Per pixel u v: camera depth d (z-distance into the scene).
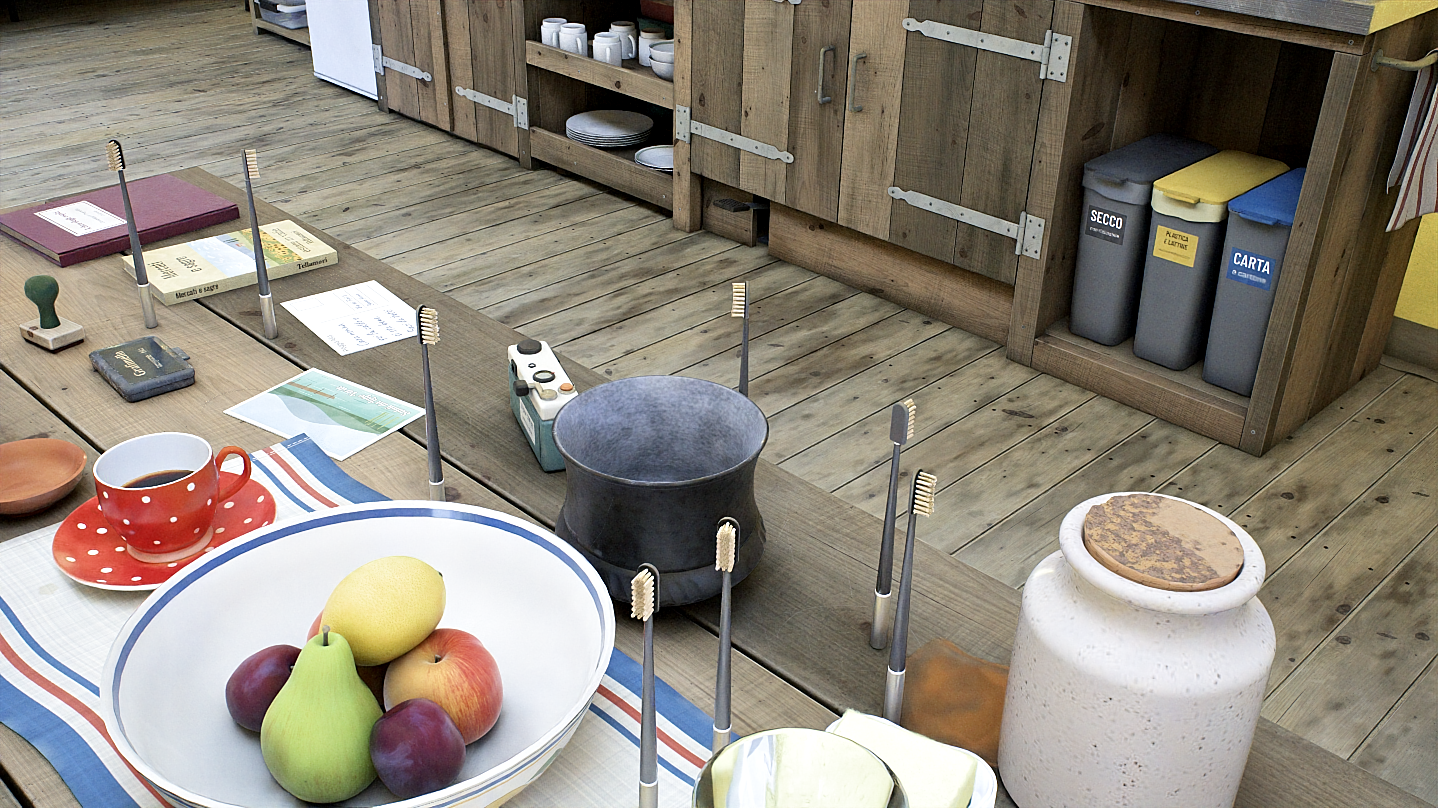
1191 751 0.732
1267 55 2.971
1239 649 0.730
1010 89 2.806
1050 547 2.391
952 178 2.984
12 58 5.030
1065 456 2.668
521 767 0.721
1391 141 2.565
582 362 2.981
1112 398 2.876
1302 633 2.194
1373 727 2.004
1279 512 2.508
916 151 3.030
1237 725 0.736
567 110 4.106
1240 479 2.608
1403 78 2.488
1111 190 2.791
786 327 3.161
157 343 1.292
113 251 1.520
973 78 2.862
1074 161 2.854
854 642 0.945
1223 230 2.707
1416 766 1.936
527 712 0.838
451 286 3.324
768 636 0.948
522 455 1.157
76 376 1.265
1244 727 0.743
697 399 1.001
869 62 3.042
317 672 0.750
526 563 0.905
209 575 0.866
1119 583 0.716
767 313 3.227
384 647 0.784
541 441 1.118
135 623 0.808
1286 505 2.530
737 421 0.981
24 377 1.261
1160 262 2.775
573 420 0.965
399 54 4.387
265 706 0.795
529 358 1.172
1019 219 2.894
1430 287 2.978
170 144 4.221
